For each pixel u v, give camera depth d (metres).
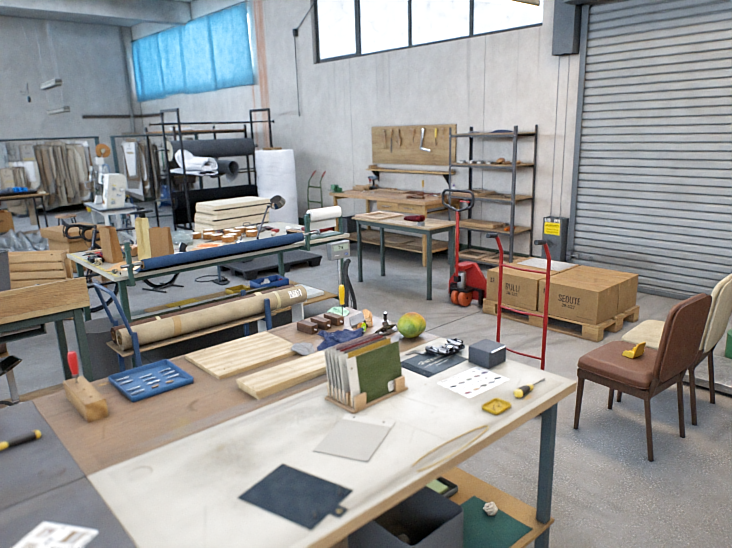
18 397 3.534
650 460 3.131
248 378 2.239
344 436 1.858
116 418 2.030
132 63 15.164
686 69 5.462
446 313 5.701
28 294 3.113
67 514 1.522
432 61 7.792
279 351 2.551
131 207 8.789
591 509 2.760
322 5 9.374
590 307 4.826
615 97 6.009
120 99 15.122
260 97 11.096
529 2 5.041
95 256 4.572
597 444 3.312
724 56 5.212
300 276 7.317
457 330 5.220
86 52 14.388
